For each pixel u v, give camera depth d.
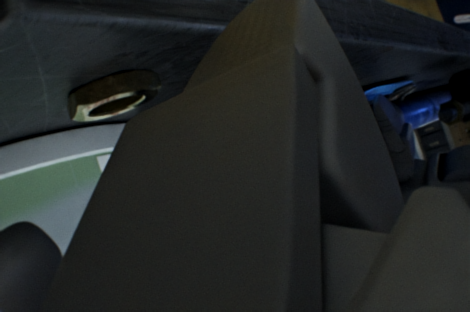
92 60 0.143
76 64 0.141
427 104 0.868
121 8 0.124
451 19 3.497
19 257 0.115
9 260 0.113
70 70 0.145
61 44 0.123
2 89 0.138
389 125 0.488
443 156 0.535
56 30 0.113
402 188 0.518
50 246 0.127
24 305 0.111
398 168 0.516
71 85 0.159
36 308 0.114
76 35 0.121
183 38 0.153
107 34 0.128
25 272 0.115
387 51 0.314
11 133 0.190
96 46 0.133
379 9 0.303
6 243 0.117
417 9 0.888
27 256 0.117
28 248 0.119
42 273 0.119
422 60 0.429
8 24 0.102
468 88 0.740
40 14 0.105
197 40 0.160
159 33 0.141
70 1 0.111
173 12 0.140
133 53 0.151
